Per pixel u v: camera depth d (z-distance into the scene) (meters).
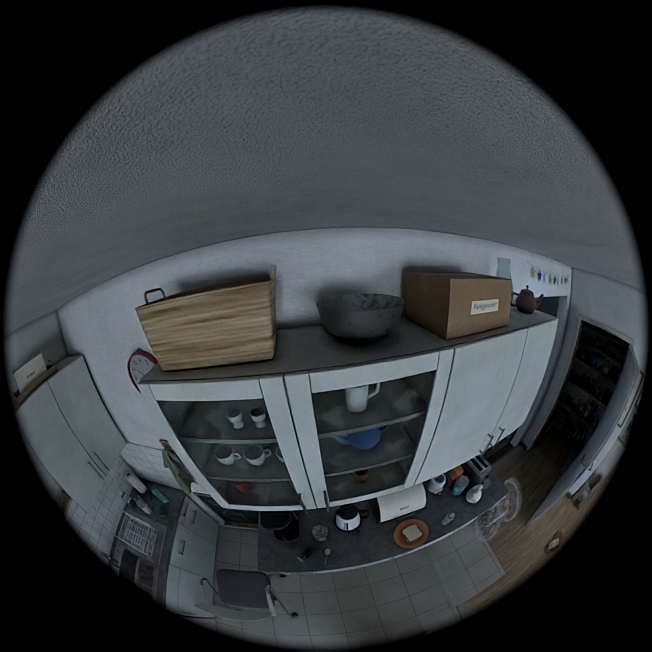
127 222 0.180
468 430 0.640
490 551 0.578
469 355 0.511
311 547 0.747
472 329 0.550
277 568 0.573
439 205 0.341
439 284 0.536
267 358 0.512
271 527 0.688
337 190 0.288
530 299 0.669
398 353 0.502
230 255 0.666
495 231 0.505
